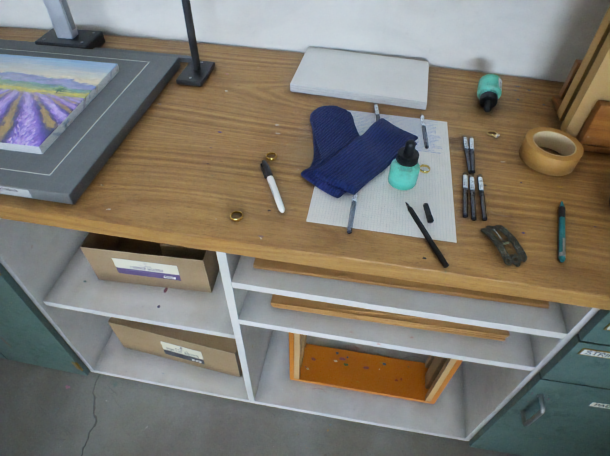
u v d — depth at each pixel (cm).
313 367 133.3
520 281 61.9
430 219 69.5
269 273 83.2
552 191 75.2
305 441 129.2
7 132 76.0
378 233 67.5
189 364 134.4
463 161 80.1
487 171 78.3
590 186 76.3
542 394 90.0
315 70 98.1
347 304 80.4
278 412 134.8
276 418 133.5
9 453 124.1
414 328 91.5
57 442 126.8
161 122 86.2
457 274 62.7
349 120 86.4
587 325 71.8
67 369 130.4
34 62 93.4
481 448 119.8
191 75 96.6
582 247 66.6
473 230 68.4
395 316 90.7
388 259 64.1
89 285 108.4
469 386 125.3
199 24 107.9
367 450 127.9
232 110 89.6
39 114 79.9
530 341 89.9
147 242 118.0
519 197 73.9
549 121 90.0
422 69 99.8
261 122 86.9
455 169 78.5
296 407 126.3
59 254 109.0
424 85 94.8
